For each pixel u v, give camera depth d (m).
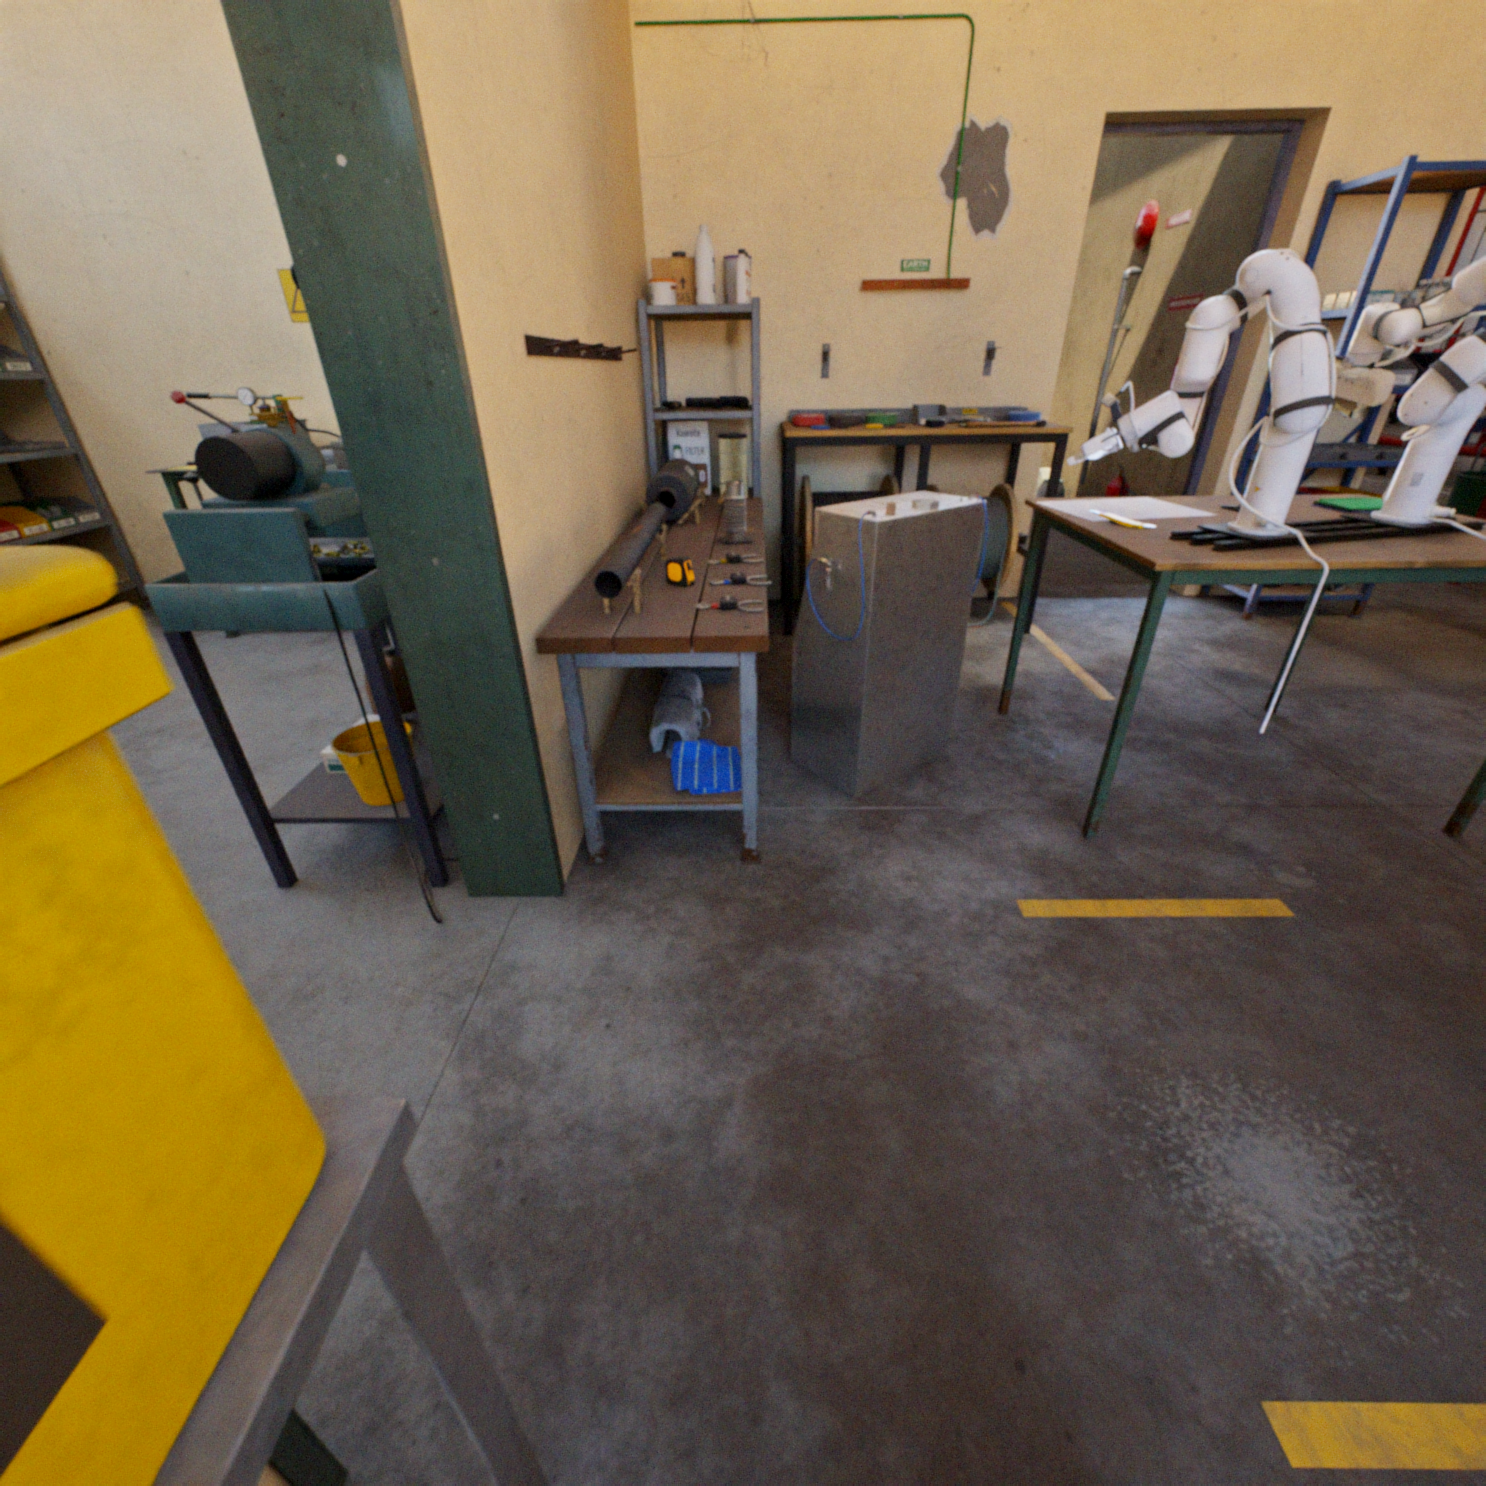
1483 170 2.648
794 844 1.916
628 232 2.724
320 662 3.181
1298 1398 0.879
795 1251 1.034
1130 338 5.029
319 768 1.925
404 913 1.693
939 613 2.011
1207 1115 1.211
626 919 1.664
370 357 1.156
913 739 2.184
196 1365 0.186
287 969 1.538
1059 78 2.849
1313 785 2.145
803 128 2.937
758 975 1.505
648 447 3.036
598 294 2.200
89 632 0.150
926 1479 0.820
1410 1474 0.818
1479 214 6.205
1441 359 1.556
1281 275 1.429
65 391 3.472
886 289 3.170
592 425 2.110
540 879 1.711
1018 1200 1.092
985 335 3.301
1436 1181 1.109
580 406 1.968
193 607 1.411
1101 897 1.709
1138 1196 1.095
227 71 2.872
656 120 2.931
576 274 1.932
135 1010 0.168
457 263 1.162
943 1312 0.964
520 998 1.458
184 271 3.216
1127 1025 1.378
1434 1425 0.855
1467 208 3.041
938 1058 1.318
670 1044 1.354
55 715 0.143
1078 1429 0.857
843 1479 0.821
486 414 1.283
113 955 0.163
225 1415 0.187
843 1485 0.817
